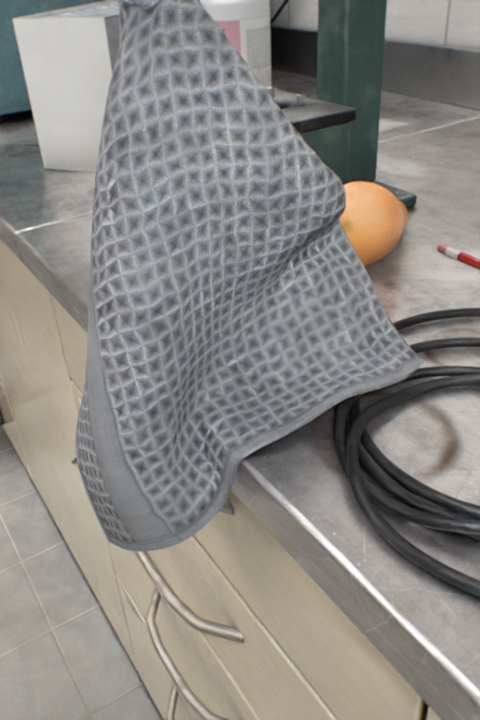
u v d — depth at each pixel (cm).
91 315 34.7
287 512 32.4
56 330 73.3
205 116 31.4
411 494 31.5
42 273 60.7
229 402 38.5
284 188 33.7
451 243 57.6
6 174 82.3
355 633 34.9
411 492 32.6
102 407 35.1
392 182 72.1
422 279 52.1
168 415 35.3
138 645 98.5
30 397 107.8
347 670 37.4
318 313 39.8
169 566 65.3
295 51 127.4
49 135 80.4
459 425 36.8
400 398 38.1
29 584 137.5
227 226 33.7
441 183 71.0
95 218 32.9
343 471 34.1
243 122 31.9
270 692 51.0
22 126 103.9
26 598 134.6
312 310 39.7
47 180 79.3
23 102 105.7
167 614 73.6
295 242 36.2
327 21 60.1
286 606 42.1
